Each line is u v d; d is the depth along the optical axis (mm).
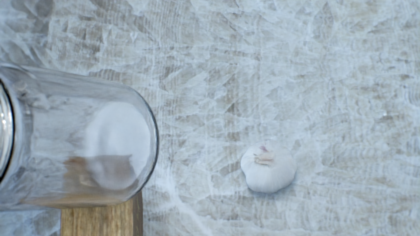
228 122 827
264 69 852
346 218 787
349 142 819
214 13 879
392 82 846
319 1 885
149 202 793
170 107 834
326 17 877
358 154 814
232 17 877
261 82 846
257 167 767
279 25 873
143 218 786
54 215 787
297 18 877
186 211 789
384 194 797
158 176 804
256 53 859
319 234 780
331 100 838
